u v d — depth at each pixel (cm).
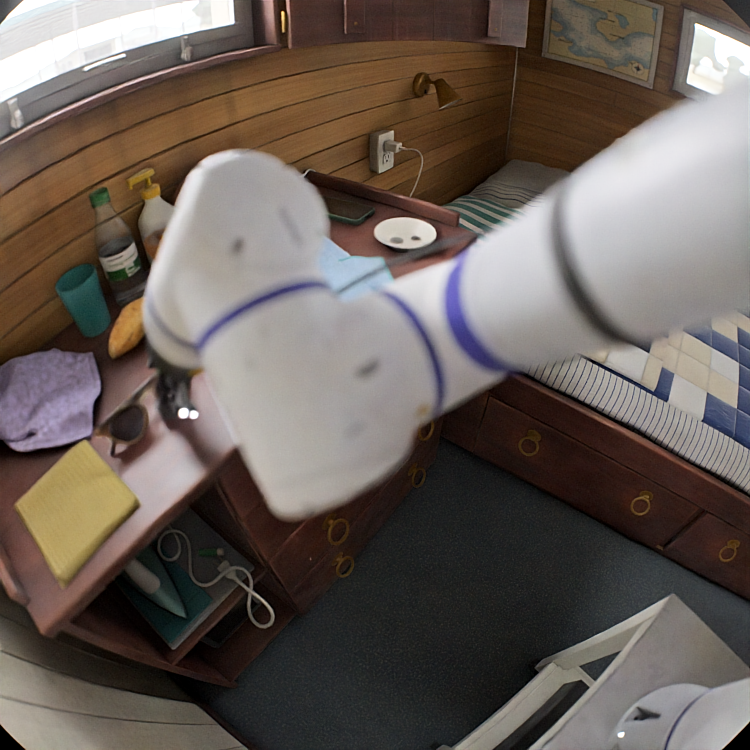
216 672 88.0
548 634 104.1
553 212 17.5
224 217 23.9
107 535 39.8
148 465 46.6
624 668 42.8
